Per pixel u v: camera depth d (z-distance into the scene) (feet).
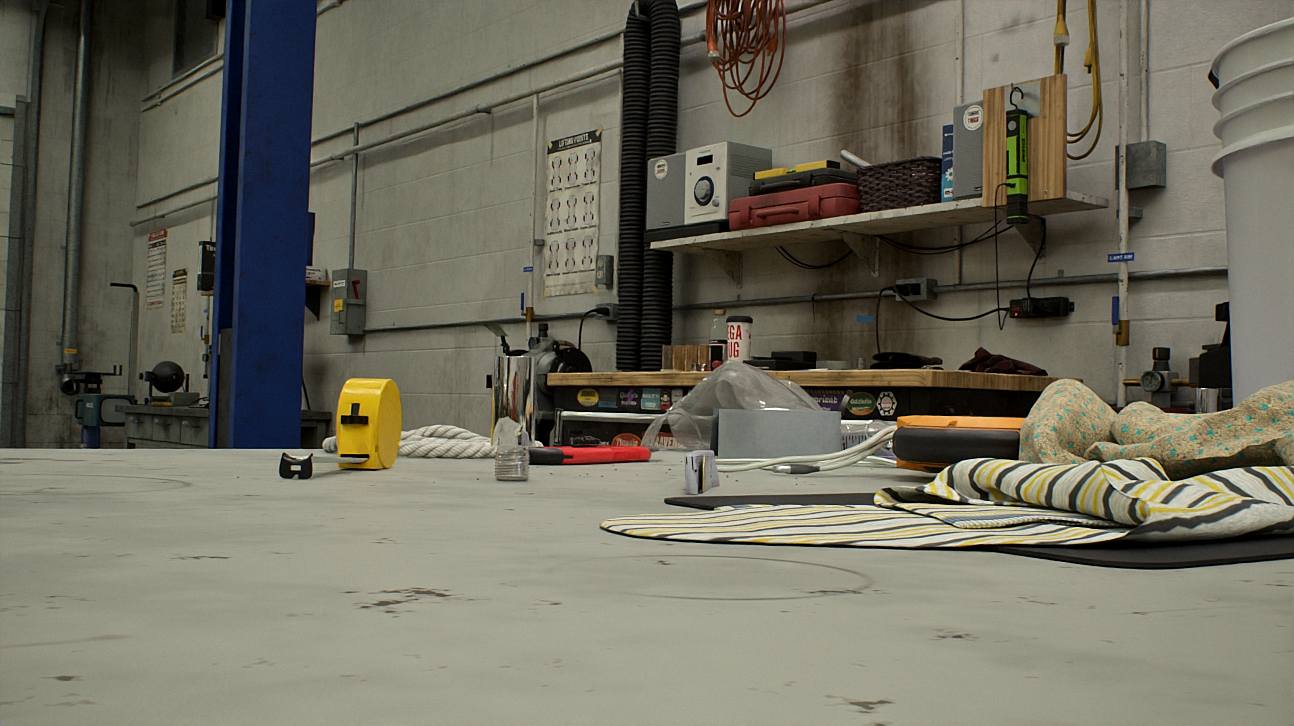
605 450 3.208
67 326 29.123
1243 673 0.725
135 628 0.785
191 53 28.108
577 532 1.468
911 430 2.692
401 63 19.784
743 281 13.419
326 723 0.570
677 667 0.717
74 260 29.212
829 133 12.527
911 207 10.631
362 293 20.335
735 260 13.423
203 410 20.045
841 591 1.036
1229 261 3.599
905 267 11.703
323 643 0.758
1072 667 0.737
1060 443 2.424
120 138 30.304
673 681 0.680
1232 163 3.533
